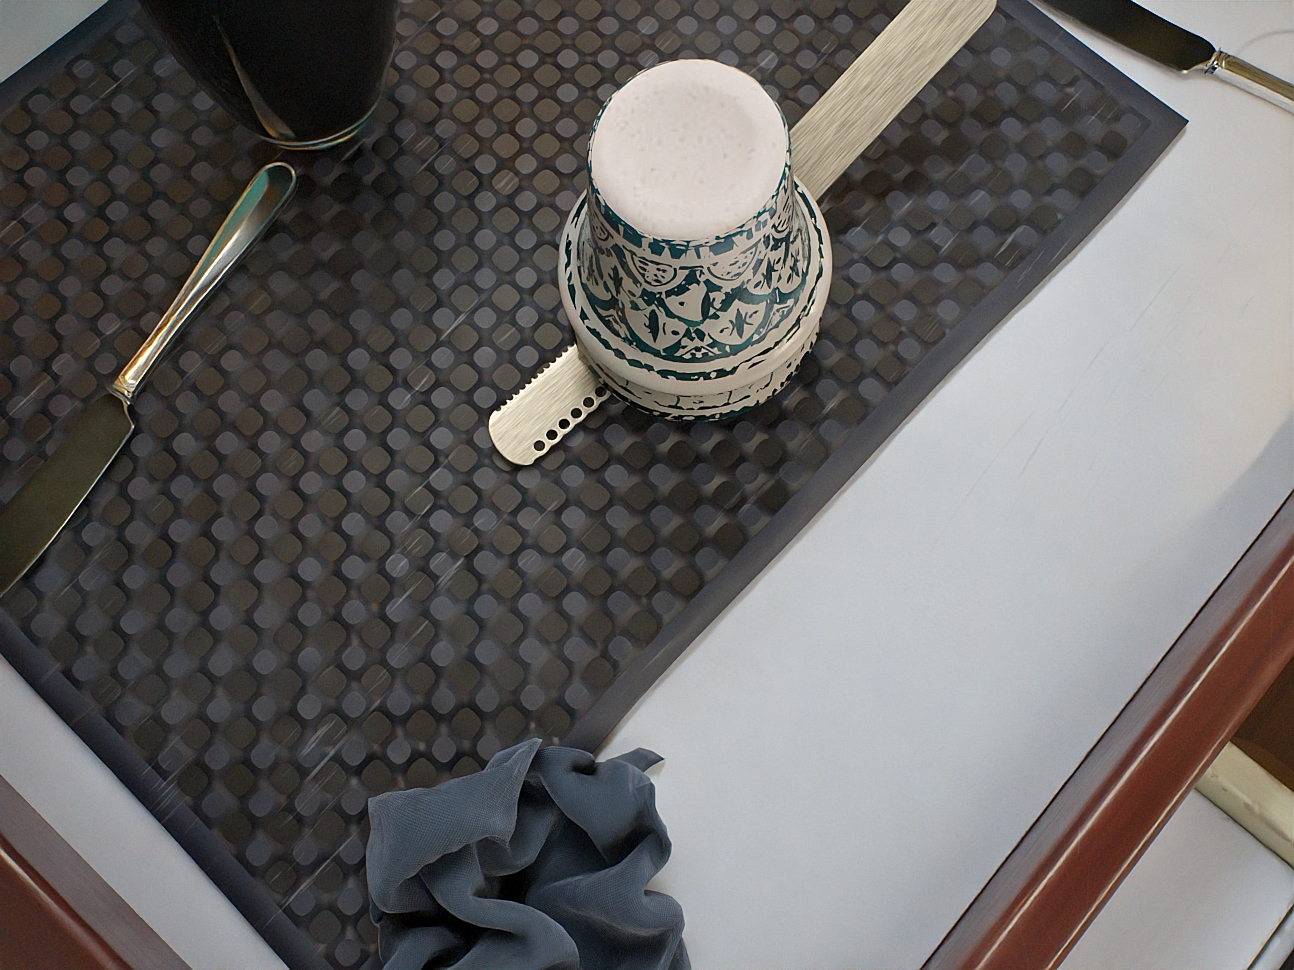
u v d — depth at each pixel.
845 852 0.373
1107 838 0.342
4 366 0.410
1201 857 0.407
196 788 0.375
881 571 0.396
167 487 0.400
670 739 0.382
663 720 0.384
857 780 0.379
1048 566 0.397
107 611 0.389
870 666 0.388
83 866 0.364
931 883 0.371
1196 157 0.436
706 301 0.329
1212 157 0.436
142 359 0.405
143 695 0.382
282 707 0.381
